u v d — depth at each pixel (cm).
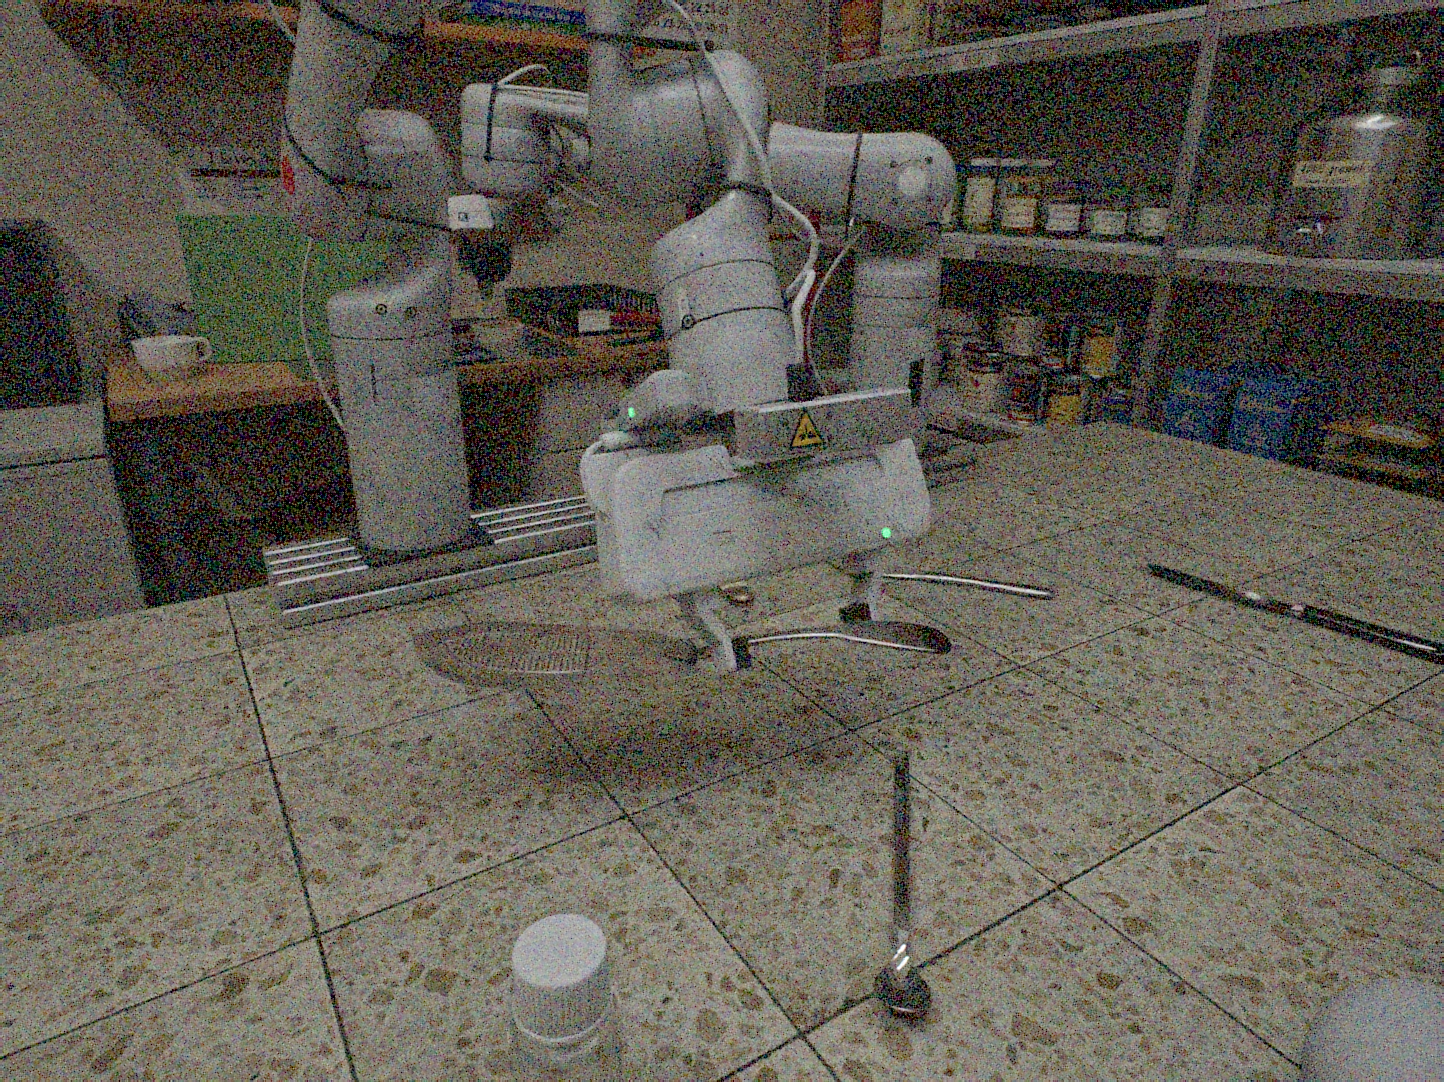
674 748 56.5
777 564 48.5
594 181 210.9
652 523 45.6
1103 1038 37.7
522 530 80.3
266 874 46.2
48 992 39.6
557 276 213.4
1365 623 70.6
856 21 214.0
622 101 47.9
